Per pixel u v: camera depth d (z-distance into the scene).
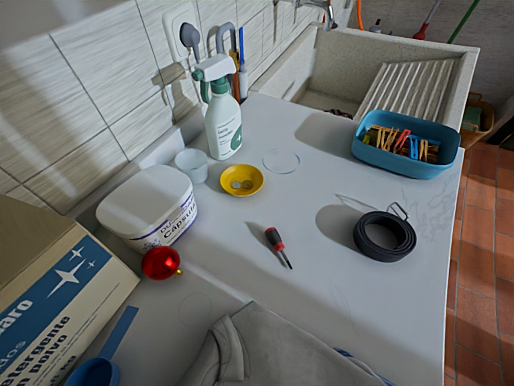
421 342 0.432
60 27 0.140
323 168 0.642
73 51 0.397
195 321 0.436
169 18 0.506
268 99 0.804
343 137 0.710
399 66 1.132
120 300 0.441
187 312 0.444
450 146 0.643
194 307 0.448
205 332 0.428
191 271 0.483
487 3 1.681
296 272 0.487
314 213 0.564
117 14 0.432
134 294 0.459
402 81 1.043
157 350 0.414
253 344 0.371
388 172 0.639
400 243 0.514
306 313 0.447
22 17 0.128
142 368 0.402
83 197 0.501
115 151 0.520
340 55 1.225
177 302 0.452
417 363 0.416
